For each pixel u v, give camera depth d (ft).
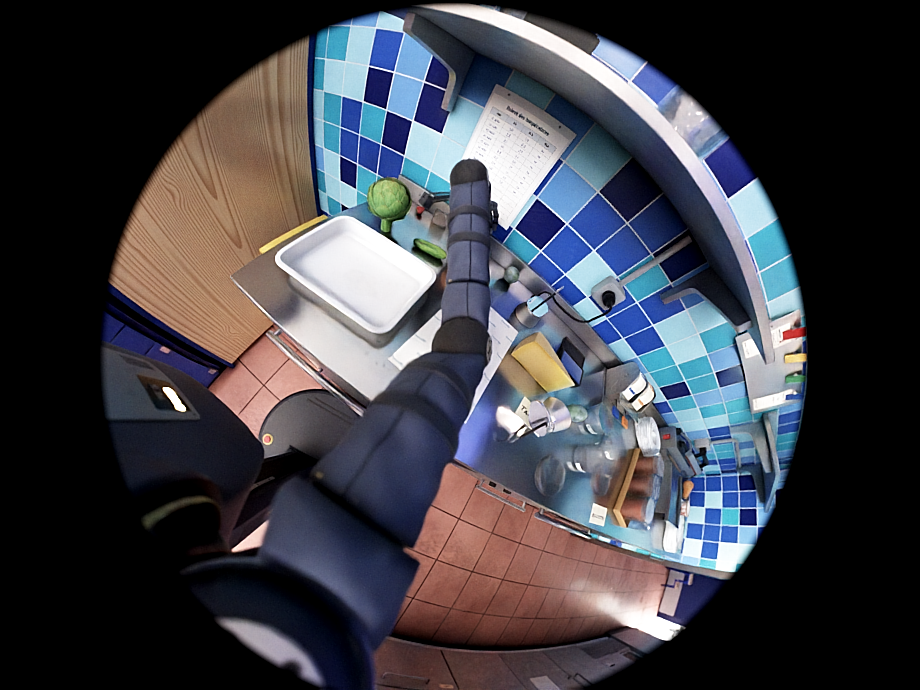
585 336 2.040
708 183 0.313
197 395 0.440
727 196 0.511
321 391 2.660
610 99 0.345
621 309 1.630
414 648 1.760
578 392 1.753
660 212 0.900
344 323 1.118
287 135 1.261
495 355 1.450
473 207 0.819
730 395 1.301
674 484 1.836
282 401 2.377
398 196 1.177
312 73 0.837
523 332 1.712
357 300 1.195
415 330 1.294
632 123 0.391
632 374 1.733
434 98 0.975
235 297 2.129
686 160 0.316
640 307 1.496
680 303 1.222
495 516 3.752
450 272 0.904
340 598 0.167
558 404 1.247
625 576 4.346
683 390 1.729
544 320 1.915
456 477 3.780
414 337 1.264
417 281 1.438
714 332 1.131
